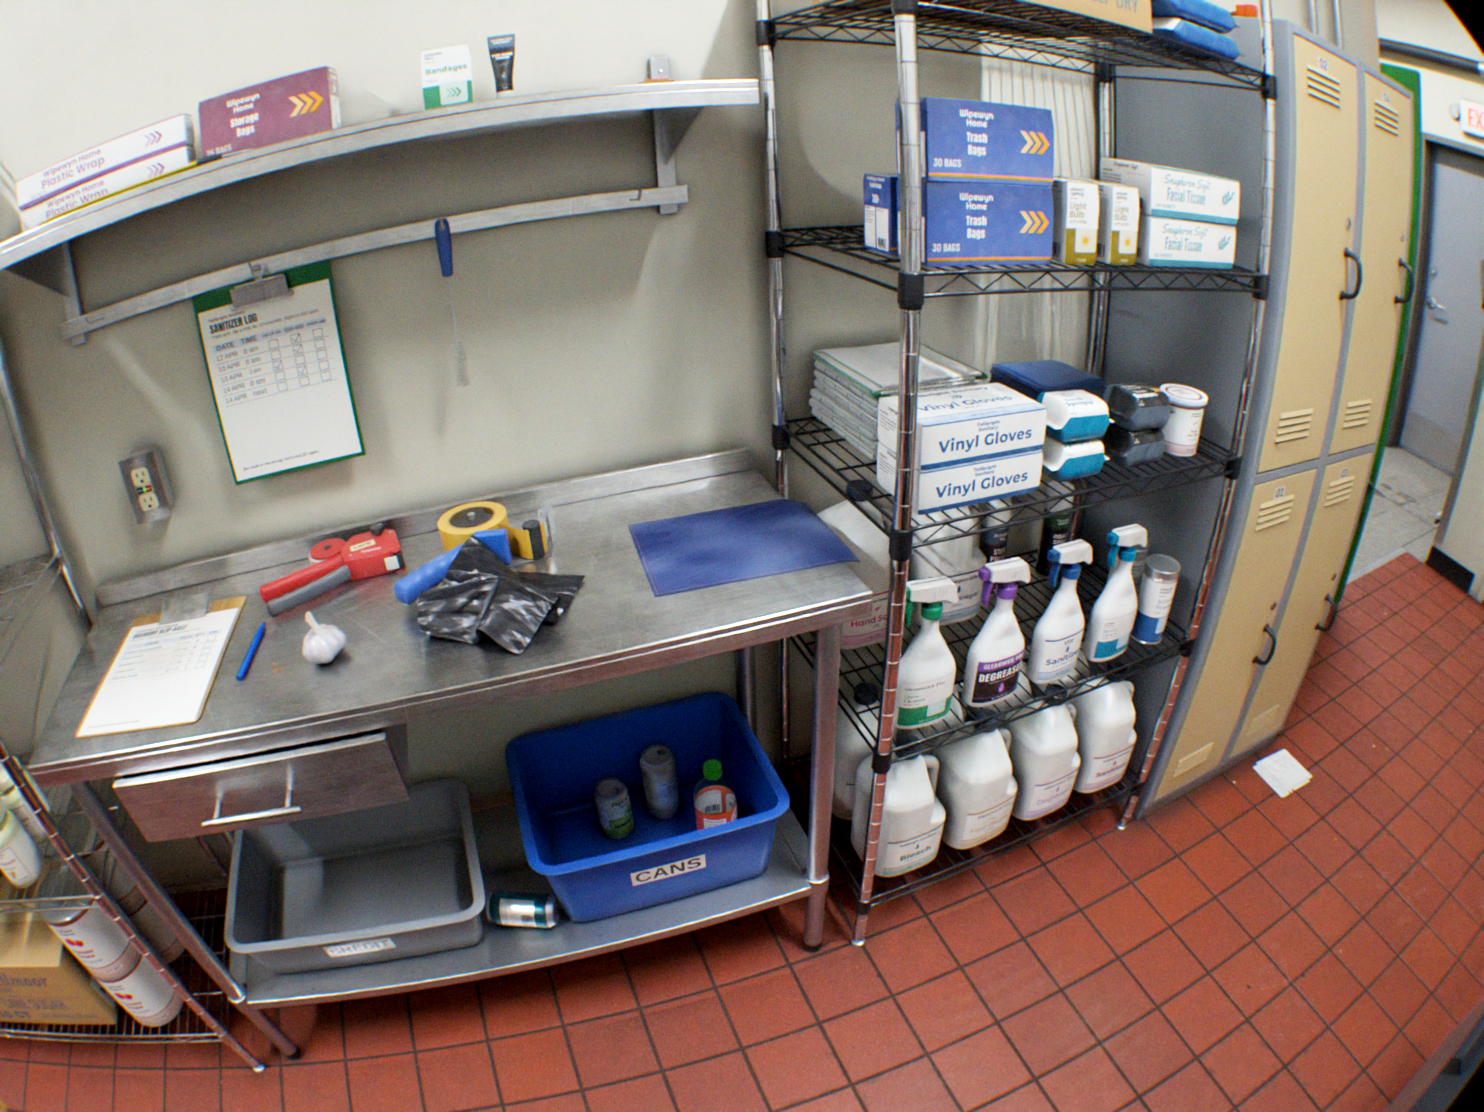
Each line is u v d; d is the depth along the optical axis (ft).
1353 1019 3.609
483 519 3.975
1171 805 5.822
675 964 5.033
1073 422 3.642
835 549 3.879
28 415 3.136
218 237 3.202
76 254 2.899
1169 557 4.613
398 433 4.027
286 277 3.330
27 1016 3.260
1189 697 5.054
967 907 5.269
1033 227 3.056
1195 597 4.637
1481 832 4.567
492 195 3.616
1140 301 4.750
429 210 3.545
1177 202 3.226
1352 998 3.763
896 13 2.404
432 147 3.395
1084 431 3.689
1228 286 3.974
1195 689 5.050
